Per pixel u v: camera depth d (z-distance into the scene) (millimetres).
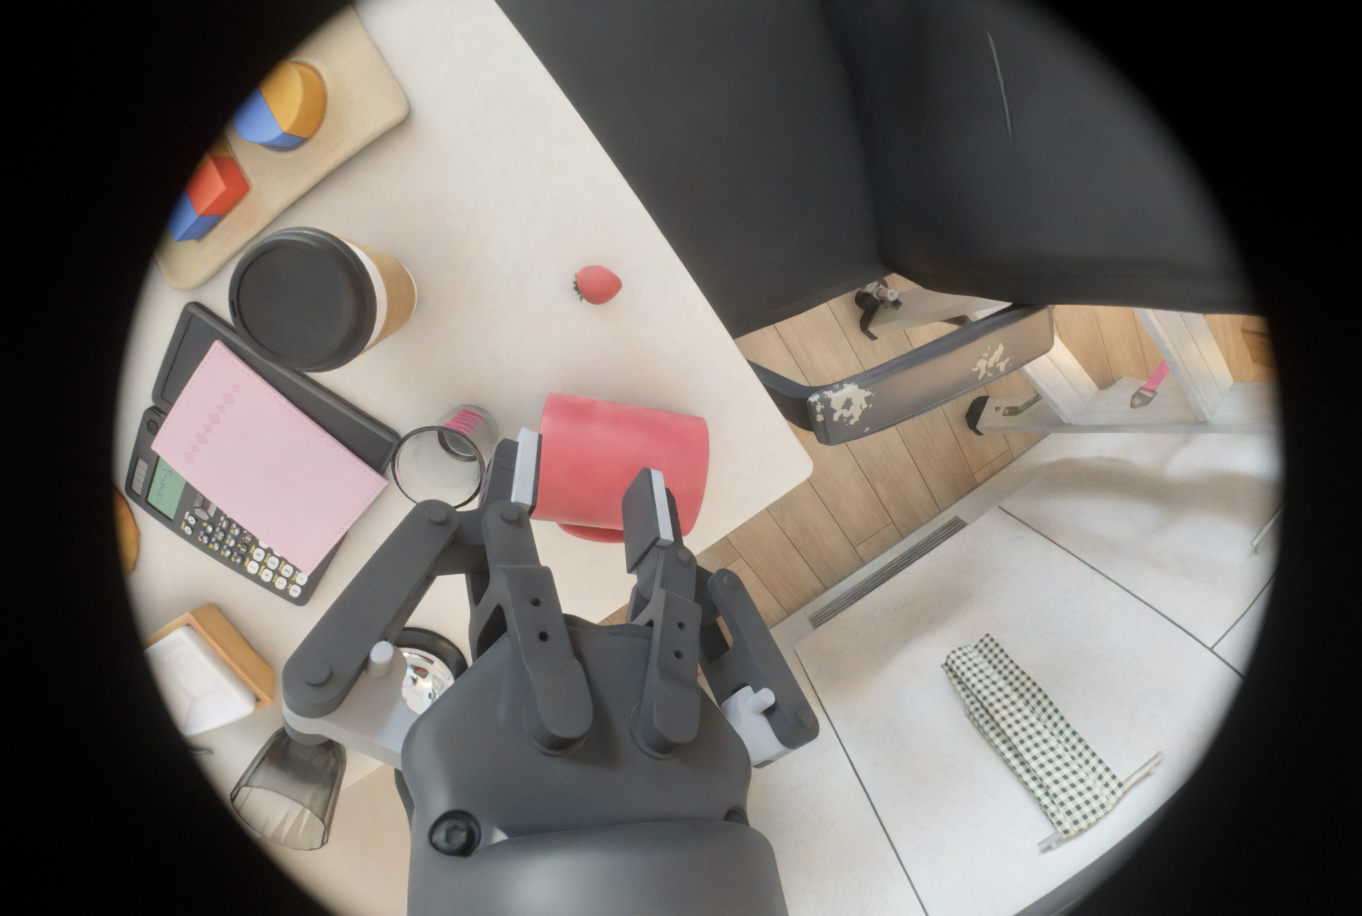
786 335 1102
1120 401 896
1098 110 290
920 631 1045
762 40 482
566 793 97
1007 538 1089
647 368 342
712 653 169
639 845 74
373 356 308
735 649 156
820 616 1322
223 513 315
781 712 142
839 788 883
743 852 83
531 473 156
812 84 507
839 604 1319
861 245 573
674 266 321
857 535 1328
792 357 1122
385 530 351
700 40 472
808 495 1258
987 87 346
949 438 1269
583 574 391
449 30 250
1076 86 293
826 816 855
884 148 483
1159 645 729
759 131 516
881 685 1002
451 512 129
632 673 126
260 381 291
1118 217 312
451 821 84
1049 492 1109
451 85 262
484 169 282
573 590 395
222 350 280
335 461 316
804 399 433
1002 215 380
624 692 121
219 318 278
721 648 172
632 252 314
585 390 340
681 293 328
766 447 379
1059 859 595
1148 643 744
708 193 528
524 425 342
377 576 106
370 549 354
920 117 411
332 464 316
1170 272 306
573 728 99
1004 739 738
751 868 82
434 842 80
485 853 73
